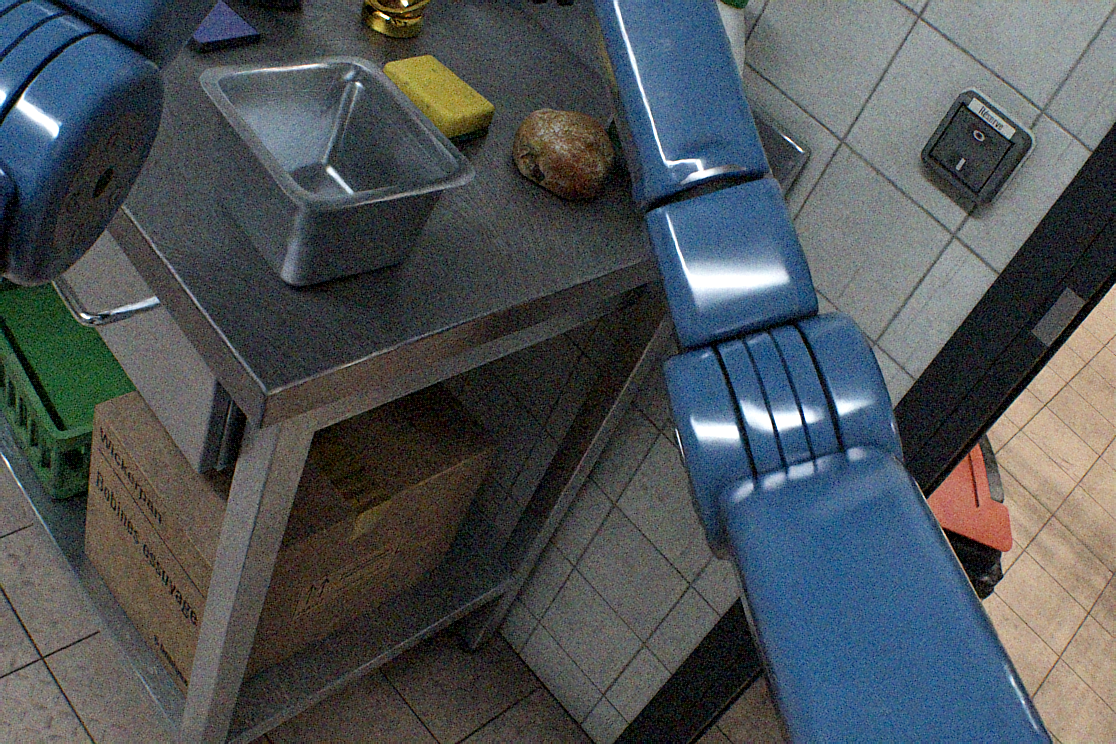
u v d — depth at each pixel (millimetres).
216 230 801
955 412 1083
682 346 571
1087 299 959
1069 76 909
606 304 1189
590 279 943
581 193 1007
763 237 565
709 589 1398
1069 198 937
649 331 1226
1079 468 2797
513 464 1588
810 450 515
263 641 1210
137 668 1215
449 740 1570
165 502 1066
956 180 987
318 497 1148
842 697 372
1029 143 942
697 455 517
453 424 1301
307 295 790
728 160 582
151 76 427
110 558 1229
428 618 1428
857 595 409
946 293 1056
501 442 1591
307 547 1116
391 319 807
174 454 1111
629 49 593
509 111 1093
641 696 1553
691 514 1380
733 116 589
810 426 513
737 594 1367
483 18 1225
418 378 1001
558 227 978
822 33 1060
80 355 1485
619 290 1003
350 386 780
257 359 727
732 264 564
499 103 1097
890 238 1080
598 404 1315
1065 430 2908
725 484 517
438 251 886
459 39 1165
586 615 1581
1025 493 2610
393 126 844
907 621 392
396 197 747
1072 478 2749
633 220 1035
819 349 528
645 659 1523
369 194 736
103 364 1491
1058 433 2880
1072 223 942
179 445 857
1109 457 2905
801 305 561
